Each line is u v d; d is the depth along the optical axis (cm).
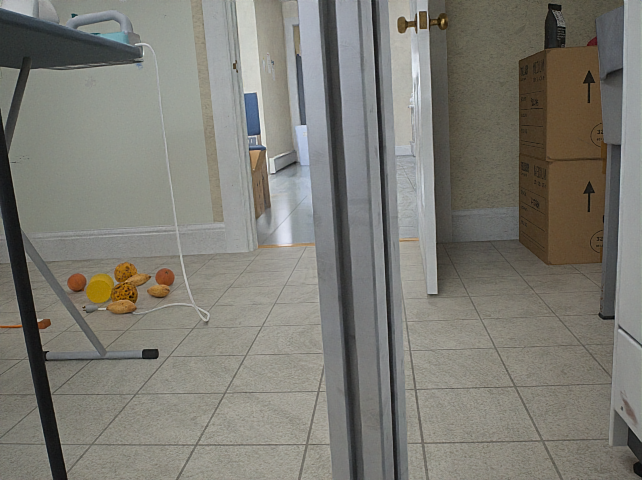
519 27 261.0
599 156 218.5
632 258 87.9
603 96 153.1
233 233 293.1
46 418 23.6
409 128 947.8
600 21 148.3
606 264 163.3
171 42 277.9
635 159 85.1
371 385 34.9
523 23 260.5
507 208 278.4
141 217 298.3
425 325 173.7
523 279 213.1
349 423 36.6
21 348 177.6
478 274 224.0
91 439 120.6
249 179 292.5
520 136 262.0
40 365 23.2
